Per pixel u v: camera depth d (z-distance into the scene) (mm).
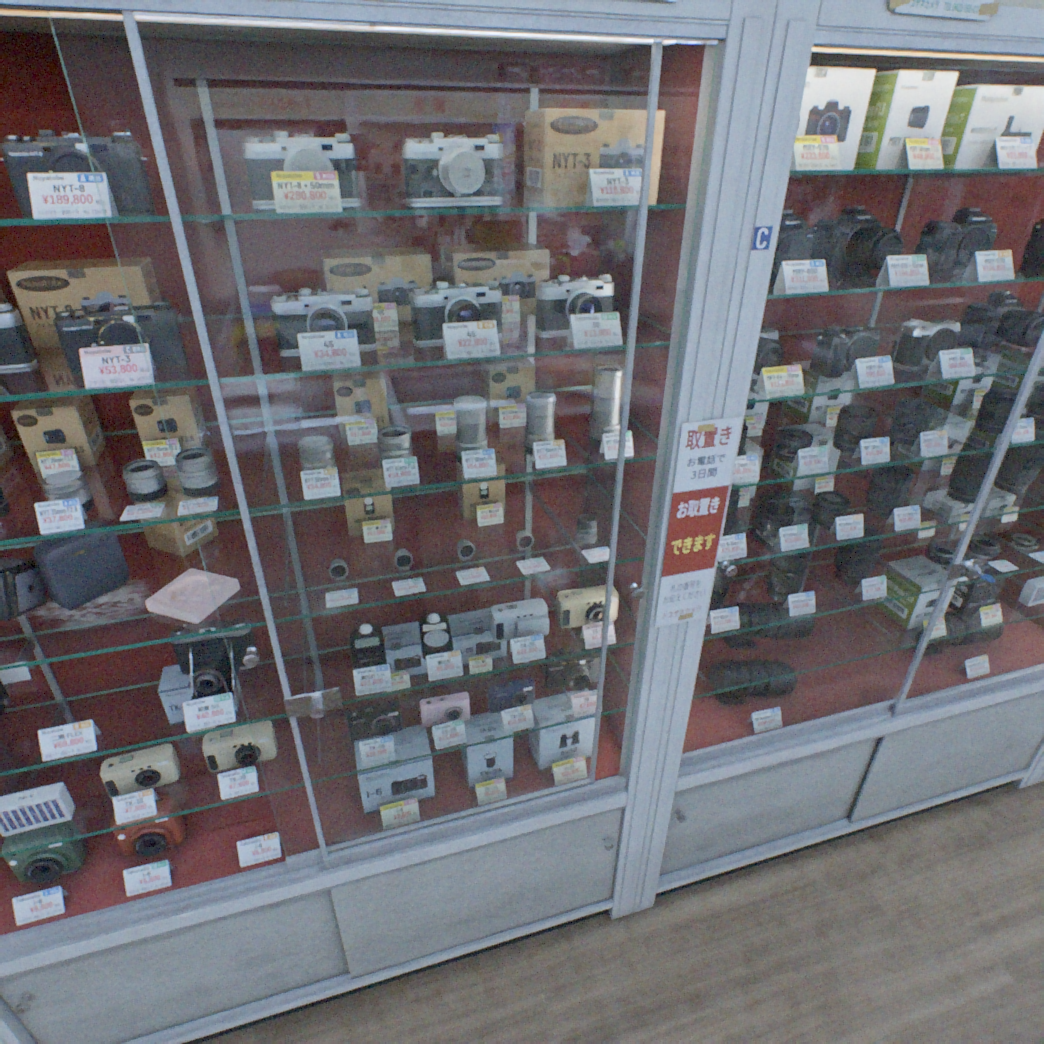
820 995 1543
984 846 1870
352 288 1040
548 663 1399
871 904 1727
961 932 1668
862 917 1698
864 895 1748
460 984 1560
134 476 928
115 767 1172
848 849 1861
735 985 1561
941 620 1615
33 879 1224
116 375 815
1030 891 1759
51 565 998
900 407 1321
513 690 1354
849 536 1349
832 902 1731
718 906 1721
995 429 1388
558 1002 1528
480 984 1560
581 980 1568
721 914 1703
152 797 1162
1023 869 1812
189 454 968
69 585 1027
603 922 1684
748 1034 1476
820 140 948
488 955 1615
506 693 1352
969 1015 1510
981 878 1789
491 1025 1488
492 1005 1522
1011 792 2025
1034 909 1718
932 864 1823
